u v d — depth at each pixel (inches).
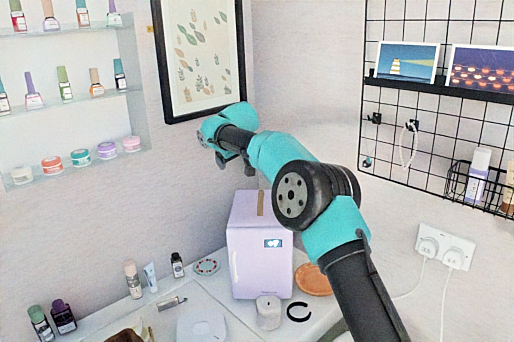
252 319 36.51
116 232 38.07
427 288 34.78
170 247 43.97
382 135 34.09
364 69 32.64
